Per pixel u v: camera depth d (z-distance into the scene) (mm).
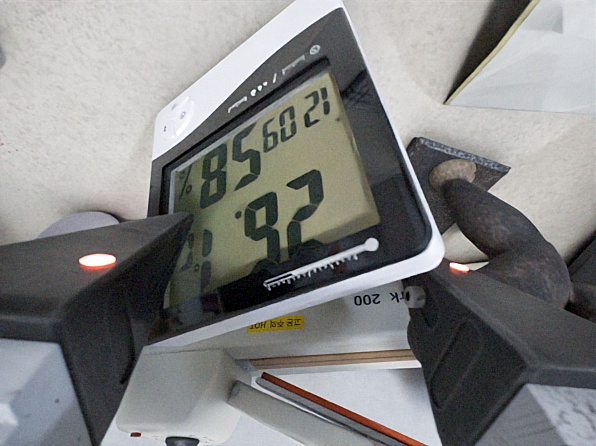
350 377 331
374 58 134
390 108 150
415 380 319
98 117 155
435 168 162
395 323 215
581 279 228
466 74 138
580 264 228
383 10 121
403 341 217
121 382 62
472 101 144
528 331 54
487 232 131
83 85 143
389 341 218
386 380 323
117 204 200
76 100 149
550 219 208
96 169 179
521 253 117
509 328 54
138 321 65
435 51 131
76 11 122
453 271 80
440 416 67
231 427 248
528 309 63
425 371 75
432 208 186
